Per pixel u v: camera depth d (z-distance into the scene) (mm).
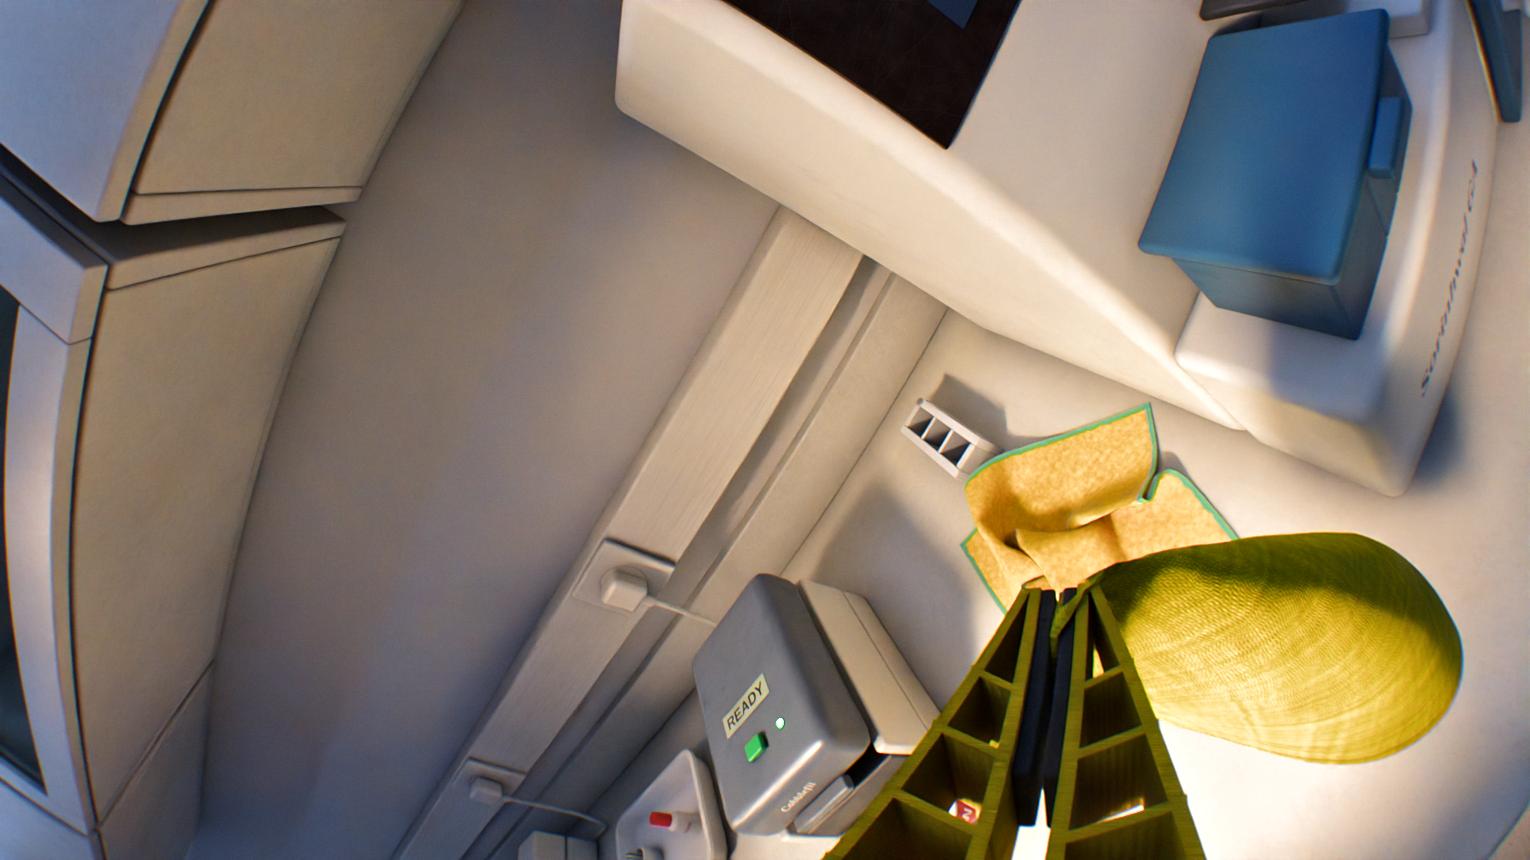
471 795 521
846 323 606
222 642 514
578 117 528
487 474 556
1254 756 146
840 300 602
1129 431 332
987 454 429
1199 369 197
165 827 369
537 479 566
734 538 602
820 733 278
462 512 556
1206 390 215
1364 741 69
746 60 173
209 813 532
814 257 537
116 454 234
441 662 574
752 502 615
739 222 570
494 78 509
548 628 539
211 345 321
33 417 175
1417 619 67
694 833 432
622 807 571
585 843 545
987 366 505
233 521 463
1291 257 129
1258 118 157
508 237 531
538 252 538
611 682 619
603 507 584
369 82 390
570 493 575
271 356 435
